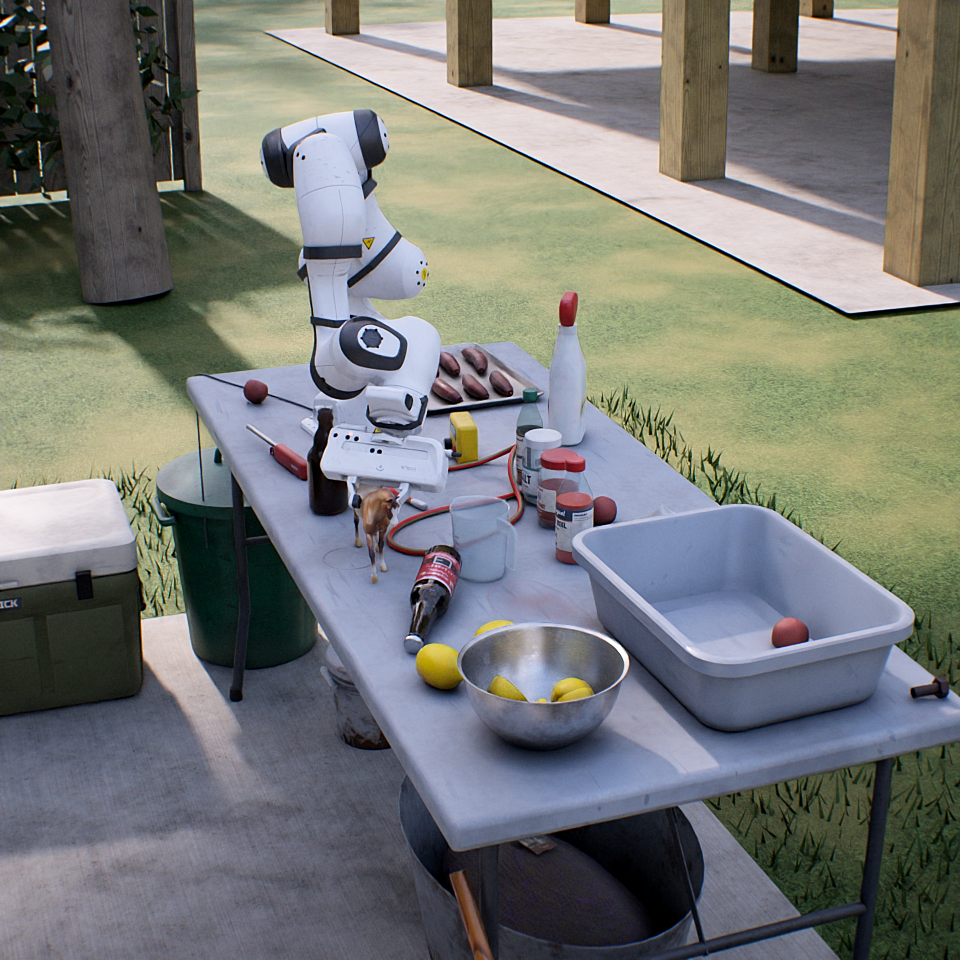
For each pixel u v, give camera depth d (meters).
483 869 2.107
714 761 2.082
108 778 3.432
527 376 3.542
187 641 4.023
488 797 2.010
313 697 3.763
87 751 3.534
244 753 3.532
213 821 3.284
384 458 2.594
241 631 3.692
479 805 1.993
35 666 3.625
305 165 2.662
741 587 2.533
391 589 2.563
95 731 3.615
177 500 3.727
